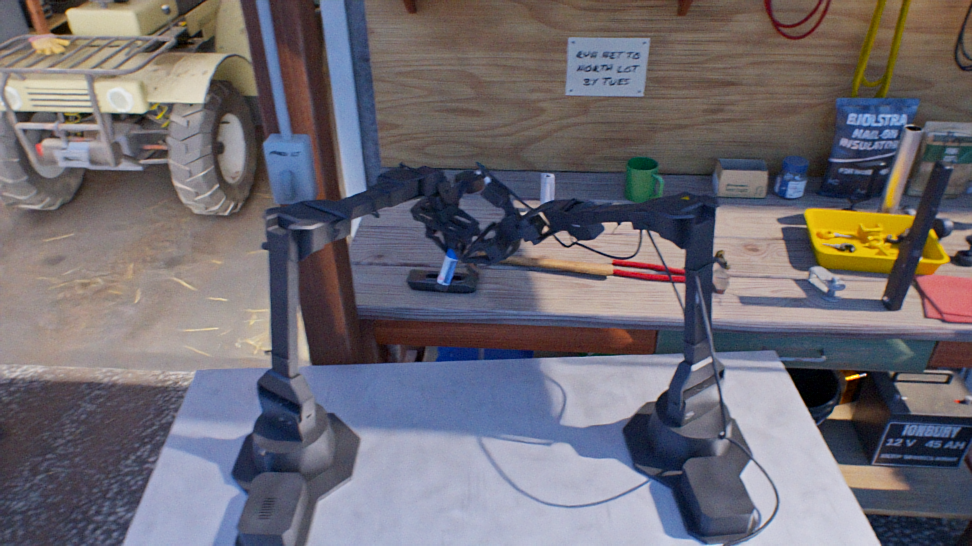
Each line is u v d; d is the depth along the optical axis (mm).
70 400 2561
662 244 1768
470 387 1417
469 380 1433
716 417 1232
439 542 1138
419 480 1236
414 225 1858
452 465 1262
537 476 1240
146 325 2899
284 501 1139
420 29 1888
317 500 1196
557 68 1917
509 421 1343
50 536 2112
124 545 1142
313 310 1479
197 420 1357
